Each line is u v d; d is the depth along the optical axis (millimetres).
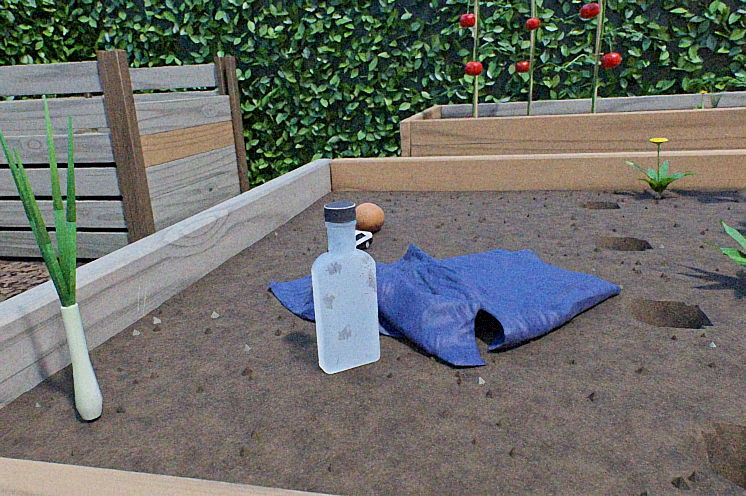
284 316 562
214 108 2999
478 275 632
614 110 2790
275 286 631
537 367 439
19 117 2410
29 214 361
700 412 375
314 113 3282
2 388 423
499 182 1097
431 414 387
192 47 3347
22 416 409
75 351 383
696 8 2736
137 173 2339
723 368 426
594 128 1938
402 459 343
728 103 2676
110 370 471
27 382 445
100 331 521
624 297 563
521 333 463
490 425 372
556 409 386
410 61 3070
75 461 357
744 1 2664
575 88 2929
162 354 494
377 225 828
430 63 3070
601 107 2799
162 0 3308
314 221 937
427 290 591
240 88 3352
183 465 350
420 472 333
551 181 1075
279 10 3153
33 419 406
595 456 340
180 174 2701
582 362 443
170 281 626
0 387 421
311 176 1062
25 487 241
